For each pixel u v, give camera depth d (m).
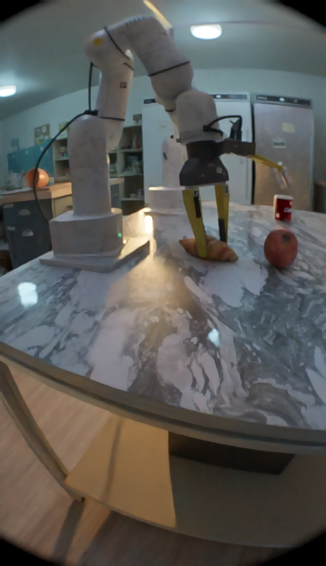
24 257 1.568
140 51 0.362
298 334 0.285
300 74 2.434
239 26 1.551
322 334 0.279
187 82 0.388
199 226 0.464
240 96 2.409
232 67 2.730
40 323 0.324
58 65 2.381
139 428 0.779
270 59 2.224
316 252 0.556
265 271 0.459
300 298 0.363
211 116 0.402
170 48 0.348
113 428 0.777
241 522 0.446
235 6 1.200
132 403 0.228
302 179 2.546
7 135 4.578
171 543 0.535
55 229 0.504
